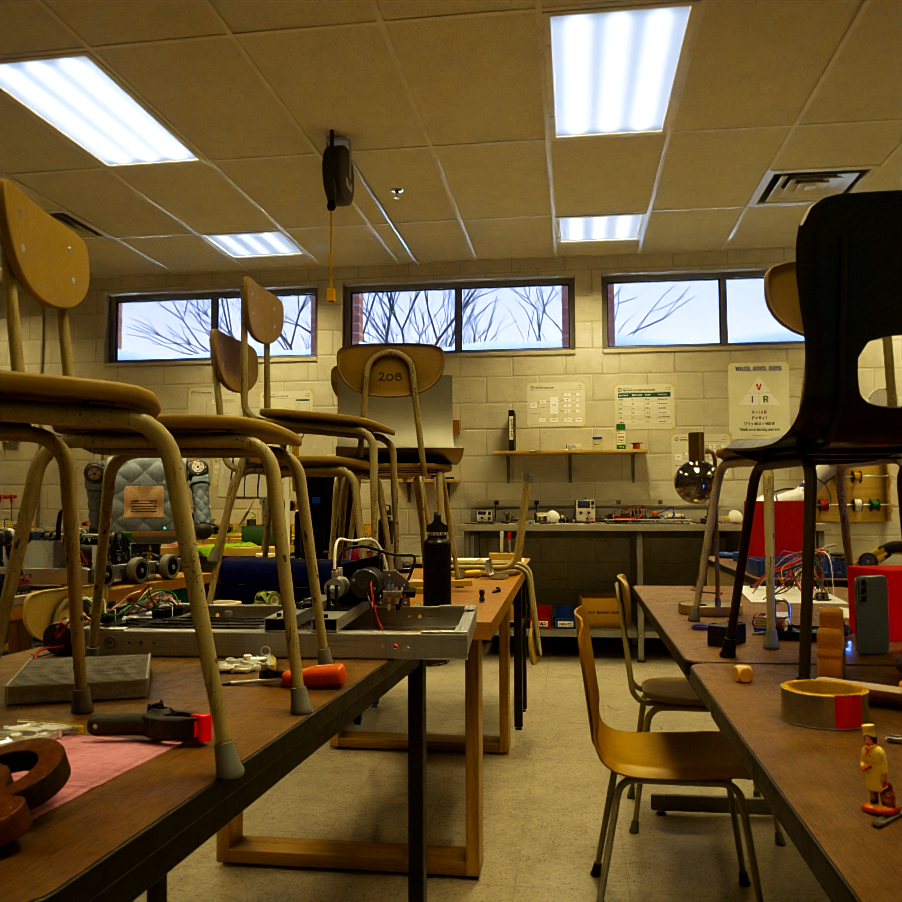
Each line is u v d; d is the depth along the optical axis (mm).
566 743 3820
